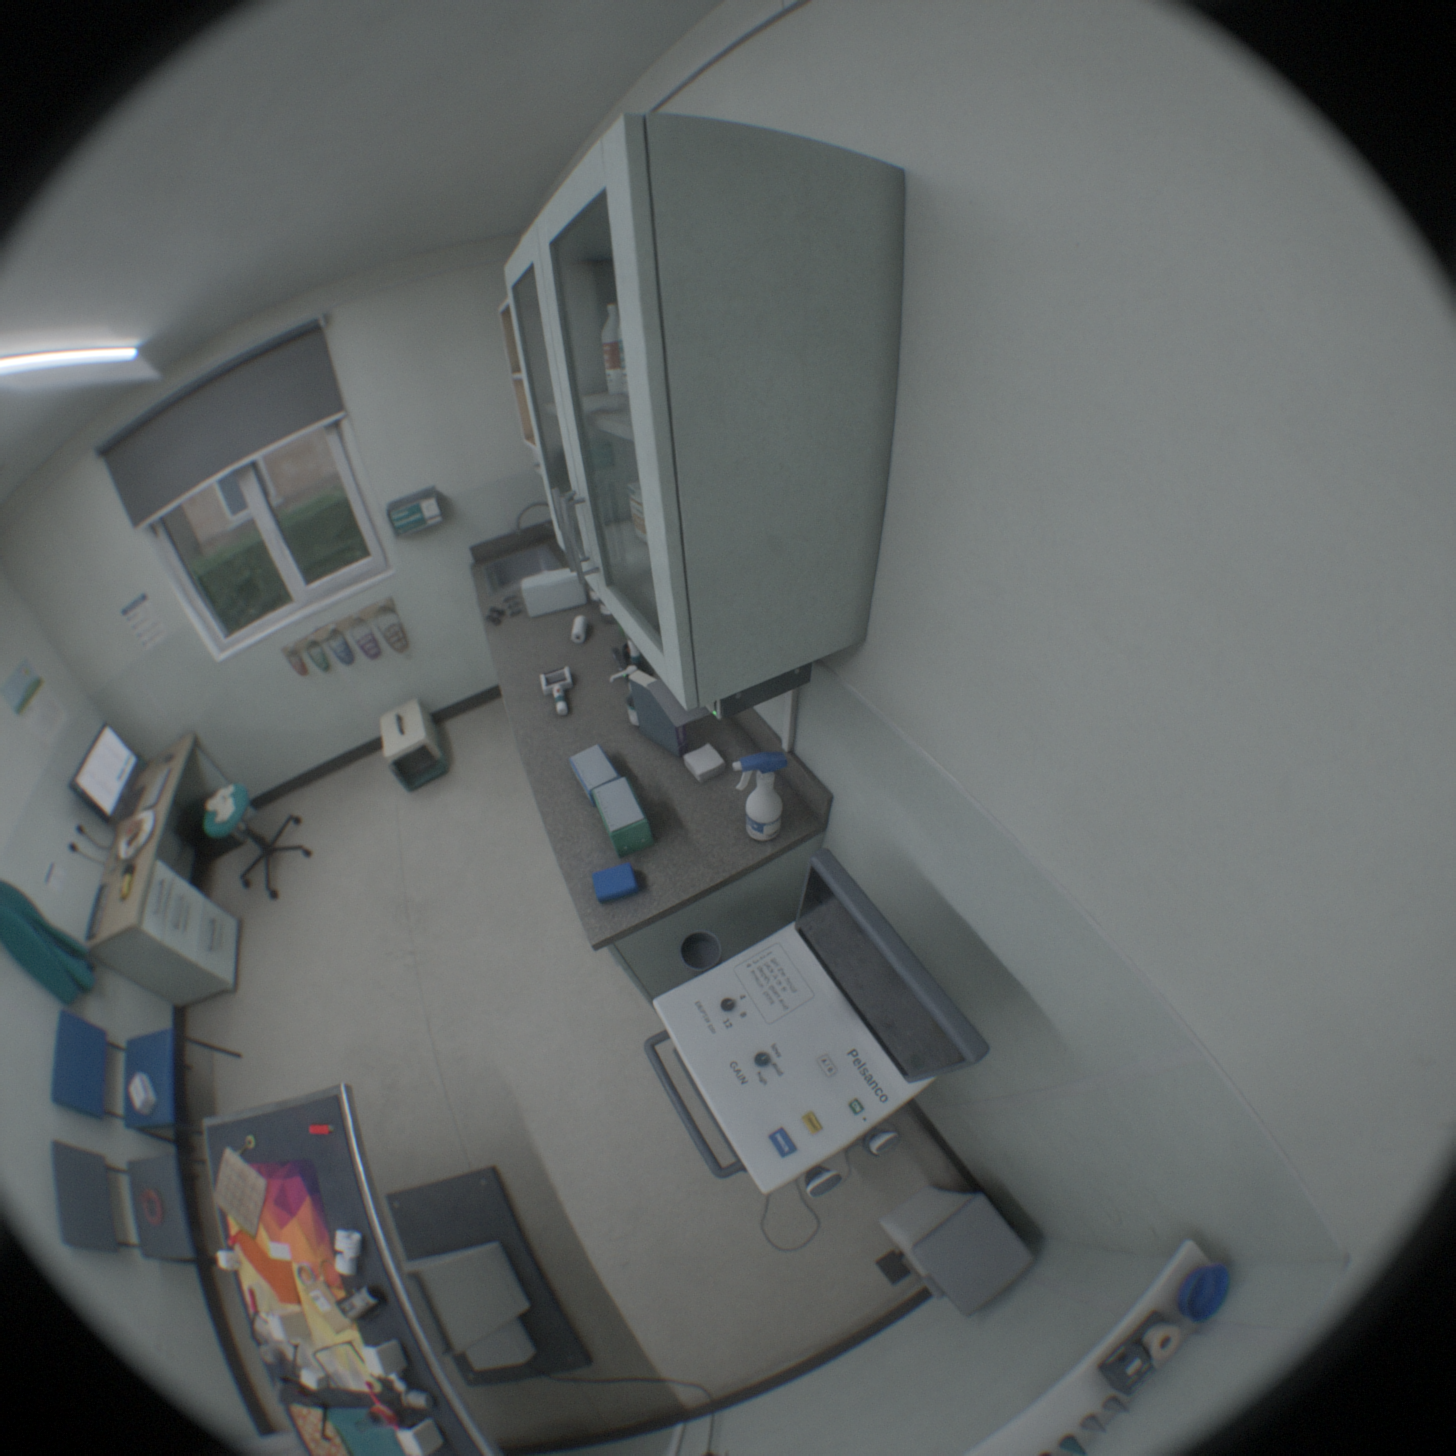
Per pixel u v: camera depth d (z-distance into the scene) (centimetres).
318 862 205.6
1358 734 15.7
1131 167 11.5
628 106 47.7
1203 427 20.8
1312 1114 15.1
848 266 34.4
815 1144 65.7
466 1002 160.3
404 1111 125.4
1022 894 60.1
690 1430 41.0
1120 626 36.0
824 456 49.1
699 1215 106.7
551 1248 95.8
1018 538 42.9
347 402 148.7
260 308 94.0
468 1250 81.5
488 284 147.0
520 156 66.1
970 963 76.8
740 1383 59.9
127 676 138.9
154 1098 68.6
